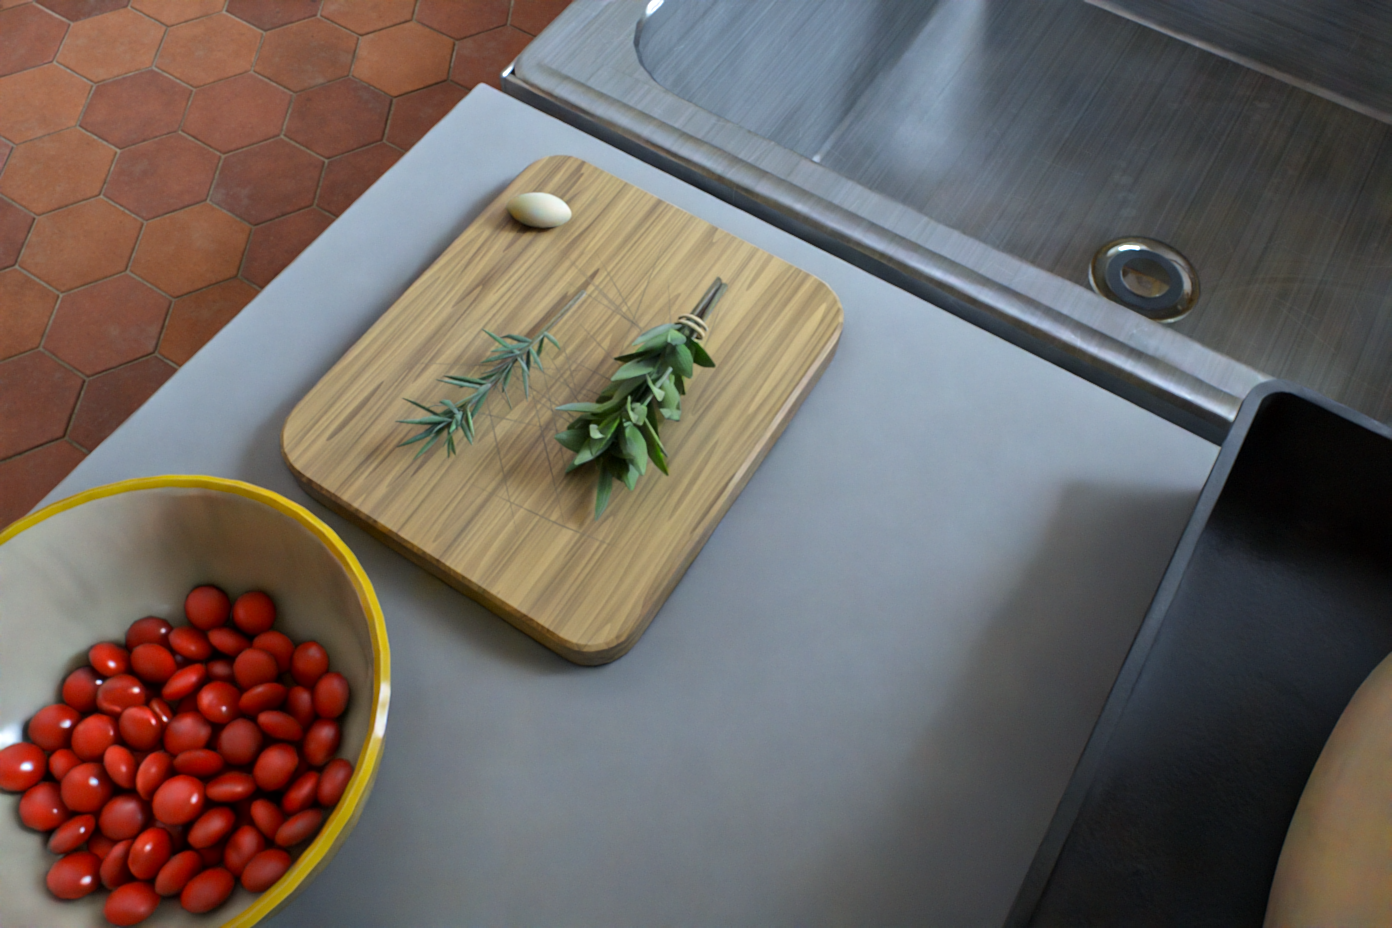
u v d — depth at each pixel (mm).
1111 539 446
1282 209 939
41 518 361
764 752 400
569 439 423
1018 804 394
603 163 538
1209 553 442
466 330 464
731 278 481
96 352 1549
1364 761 337
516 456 435
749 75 751
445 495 426
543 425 442
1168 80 1013
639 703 408
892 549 441
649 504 426
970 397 478
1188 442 469
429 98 1806
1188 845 386
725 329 467
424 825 385
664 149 544
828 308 474
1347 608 432
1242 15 999
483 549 415
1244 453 439
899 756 401
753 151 546
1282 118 992
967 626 426
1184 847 386
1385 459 409
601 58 575
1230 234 924
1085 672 418
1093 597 433
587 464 434
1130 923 373
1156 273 897
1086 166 958
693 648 419
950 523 448
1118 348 491
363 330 486
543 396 449
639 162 539
